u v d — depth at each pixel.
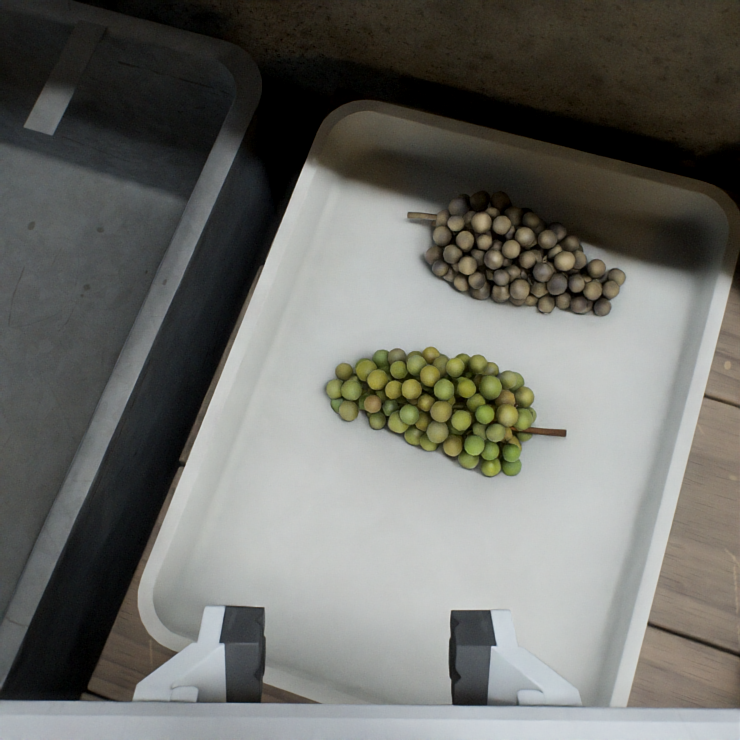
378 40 0.859
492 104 0.883
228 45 0.860
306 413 0.811
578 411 0.795
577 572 0.756
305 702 0.745
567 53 0.795
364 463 0.795
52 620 0.778
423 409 0.762
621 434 0.787
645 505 0.762
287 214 0.828
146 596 0.738
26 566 0.733
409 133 0.858
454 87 0.880
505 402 0.754
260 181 0.931
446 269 0.811
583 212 0.849
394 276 0.843
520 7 0.768
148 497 0.899
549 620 0.747
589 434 0.789
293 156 1.075
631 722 0.231
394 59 0.874
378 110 0.852
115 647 0.768
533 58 0.813
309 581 0.769
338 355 0.825
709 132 0.819
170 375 0.861
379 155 0.880
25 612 0.721
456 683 0.272
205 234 0.840
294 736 0.226
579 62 0.799
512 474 0.770
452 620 0.279
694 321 0.801
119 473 0.818
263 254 1.005
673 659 0.736
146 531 0.922
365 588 0.764
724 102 0.783
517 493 0.778
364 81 0.916
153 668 0.761
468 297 0.832
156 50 0.869
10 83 0.998
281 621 0.761
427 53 0.852
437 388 0.747
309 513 0.786
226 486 0.796
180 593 0.770
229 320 0.966
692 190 0.808
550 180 0.847
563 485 0.778
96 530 0.807
